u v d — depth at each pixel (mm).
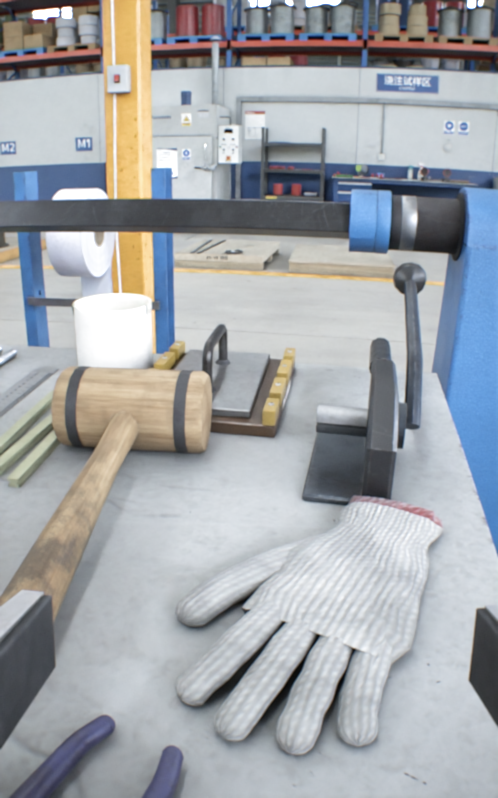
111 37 2127
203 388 511
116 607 353
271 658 296
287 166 8994
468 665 308
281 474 507
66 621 340
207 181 8287
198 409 503
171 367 713
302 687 280
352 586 346
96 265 1908
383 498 451
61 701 286
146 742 265
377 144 8629
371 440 444
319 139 8761
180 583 375
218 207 1007
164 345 1957
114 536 421
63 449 545
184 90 8848
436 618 343
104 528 430
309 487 475
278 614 330
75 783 243
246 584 358
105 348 697
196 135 8161
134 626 338
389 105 8392
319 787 244
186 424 504
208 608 339
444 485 488
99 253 1923
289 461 528
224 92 8756
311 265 5711
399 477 501
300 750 255
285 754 260
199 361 714
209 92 8795
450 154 8475
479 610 125
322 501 464
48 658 127
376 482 448
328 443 547
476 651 124
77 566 365
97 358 703
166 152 8239
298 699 275
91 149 9432
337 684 299
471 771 248
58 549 345
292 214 986
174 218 1021
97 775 248
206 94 8813
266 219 993
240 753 261
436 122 8350
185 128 8152
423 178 8147
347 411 497
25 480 490
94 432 517
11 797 223
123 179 2321
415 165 8632
